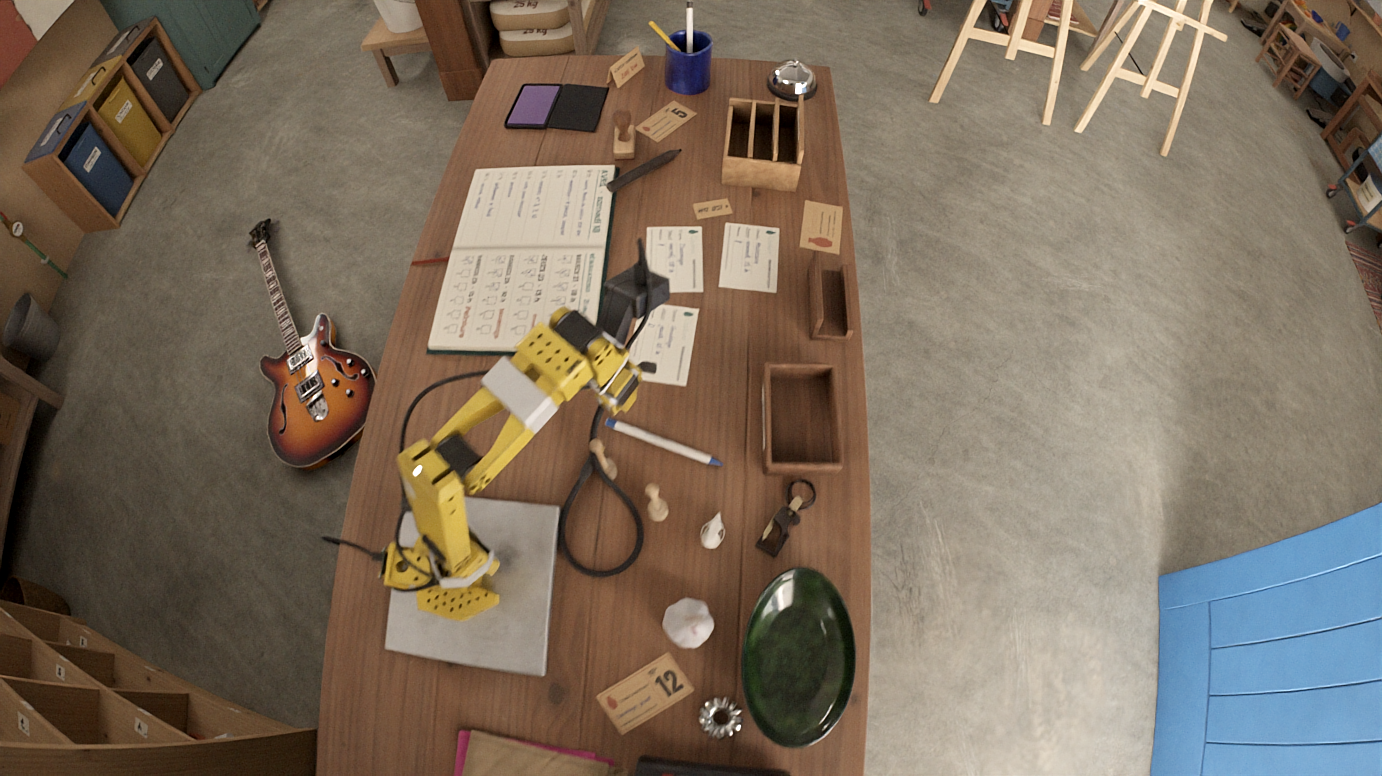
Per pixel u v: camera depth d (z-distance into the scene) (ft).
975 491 5.098
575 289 2.482
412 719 1.780
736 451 2.235
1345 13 7.436
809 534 2.099
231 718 3.647
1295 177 7.463
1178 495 4.980
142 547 4.661
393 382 2.349
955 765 4.037
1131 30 5.809
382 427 2.263
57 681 2.547
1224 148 7.521
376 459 2.205
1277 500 4.852
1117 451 5.221
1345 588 2.227
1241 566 3.445
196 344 5.755
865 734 1.781
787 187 2.745
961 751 4.089
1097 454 5.215
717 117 2.991
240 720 3.653
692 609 1.873
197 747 2.574
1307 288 6.254
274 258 6.260
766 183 2.740
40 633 3.383
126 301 6.065
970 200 6.575
